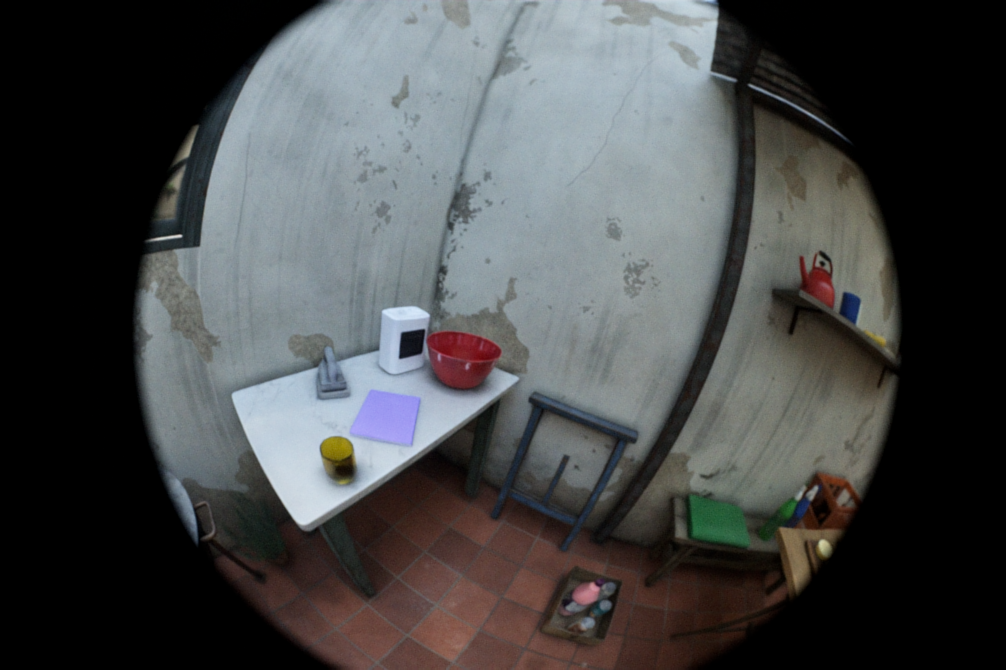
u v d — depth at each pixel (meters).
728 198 0.738
